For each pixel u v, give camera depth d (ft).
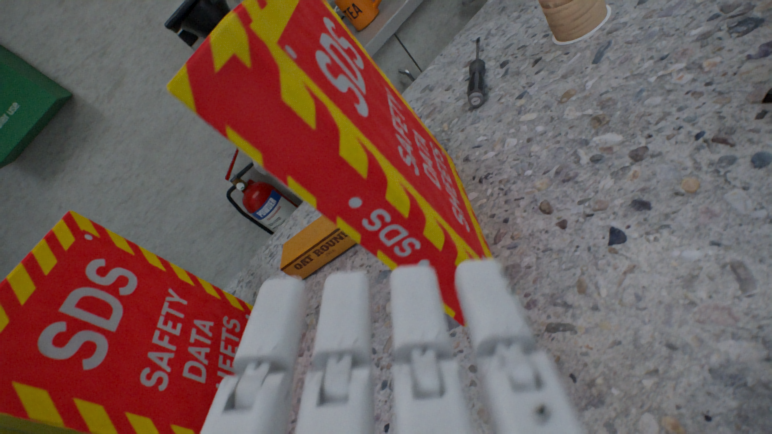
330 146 0.687
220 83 0.597
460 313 1.085
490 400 0.243
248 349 0.288
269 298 0.334
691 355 0.760
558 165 1.285
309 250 1.812
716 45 1.152
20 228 3.728
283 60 0.626
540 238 1.160
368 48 2.660
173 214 4.240
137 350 1.264
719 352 0.735
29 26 3.177
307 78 0.676
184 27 2.865
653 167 1.053
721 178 0.919
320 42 0.891
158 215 4.182
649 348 0.813
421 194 0.900
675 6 1.364
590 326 0.917
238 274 2.602
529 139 1.459
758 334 0.714
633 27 1.445
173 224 4.284
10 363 0.958
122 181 3.911
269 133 0.662
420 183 0.952
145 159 3.912
